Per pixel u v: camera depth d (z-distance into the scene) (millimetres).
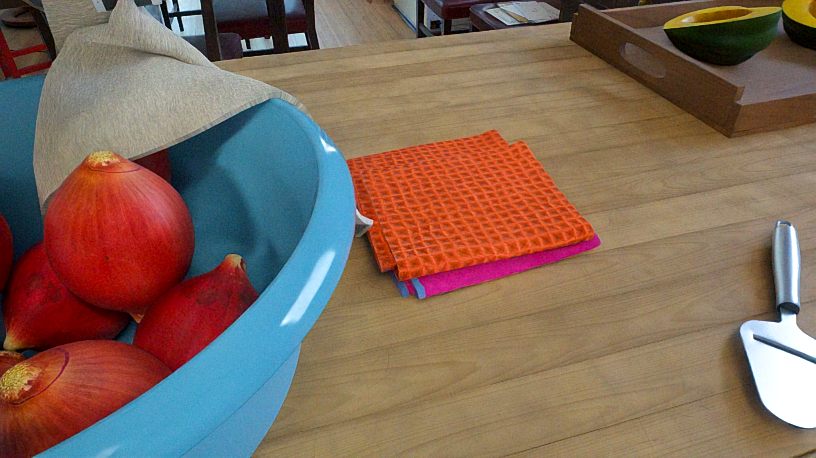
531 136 557
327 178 248
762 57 701
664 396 315
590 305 373
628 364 334
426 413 310
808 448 287
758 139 548
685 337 349
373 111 605
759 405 309
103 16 345
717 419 303
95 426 150
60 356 209
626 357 338
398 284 384
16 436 193
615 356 339
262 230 356
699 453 287
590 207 460
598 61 711
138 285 271
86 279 262
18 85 345
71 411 197
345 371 333
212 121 306
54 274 299
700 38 641
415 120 587
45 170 304
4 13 3926
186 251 288
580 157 524
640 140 548
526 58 721
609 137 553
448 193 444
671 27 654
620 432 298
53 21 338
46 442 193
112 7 324
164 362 261
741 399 312
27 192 367
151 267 270
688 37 646
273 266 355
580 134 559
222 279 288
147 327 271
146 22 330
